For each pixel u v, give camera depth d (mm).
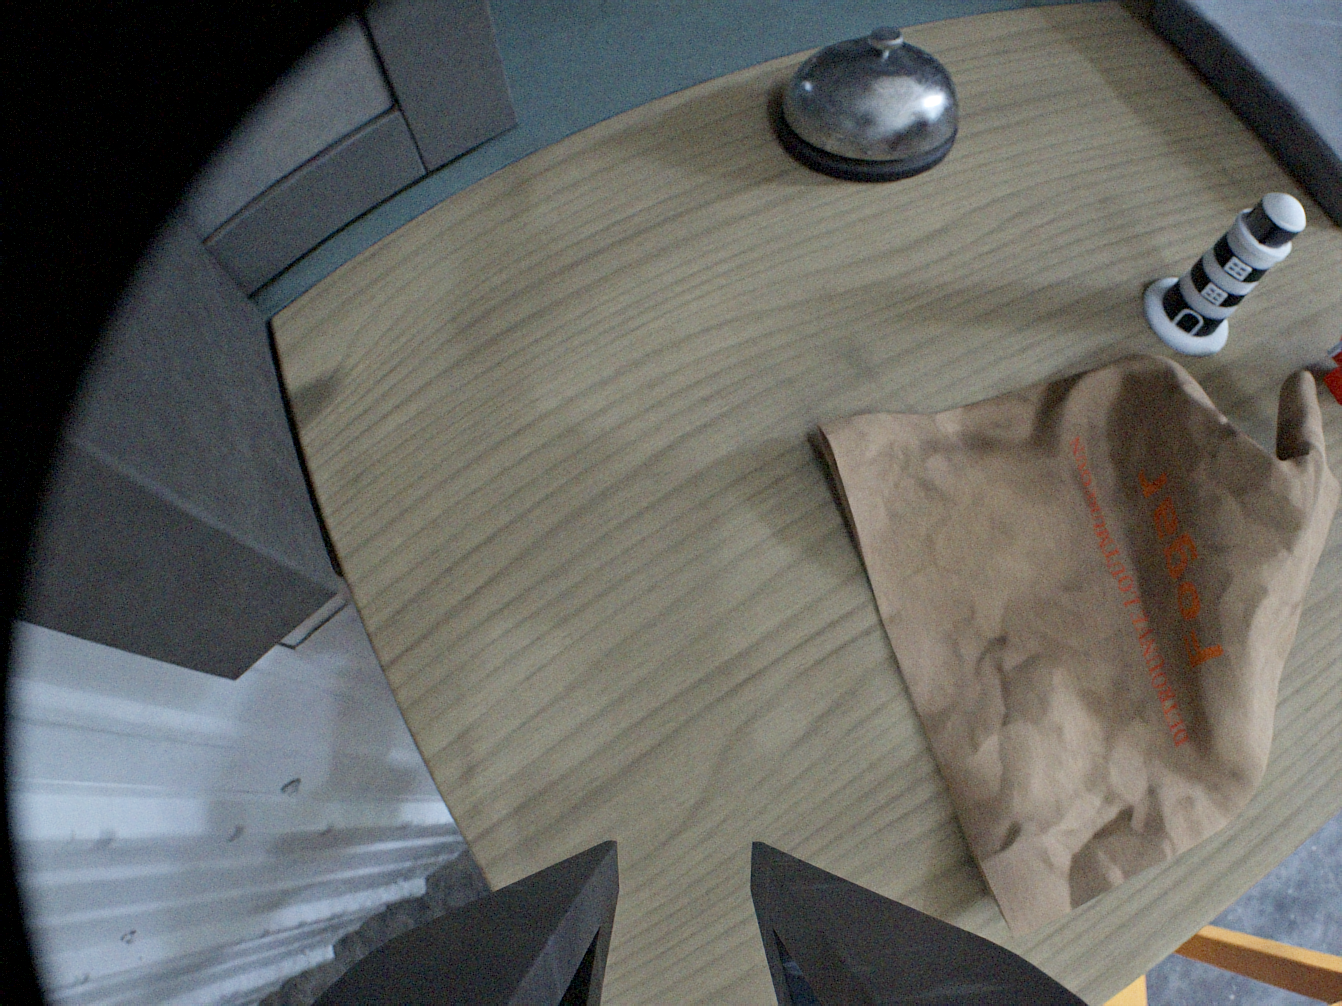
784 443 305
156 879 363
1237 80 351
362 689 401
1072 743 306
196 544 169
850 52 271
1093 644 318
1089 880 291
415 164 257
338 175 227
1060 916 290
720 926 287
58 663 164
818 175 316
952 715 302
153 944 434
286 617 246
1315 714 340
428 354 278
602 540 289
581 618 286
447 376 279
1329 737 341
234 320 217
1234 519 271
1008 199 333
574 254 293
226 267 219
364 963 69
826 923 101
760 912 135
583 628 285
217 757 329
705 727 292
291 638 305
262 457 221
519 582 282
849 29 327
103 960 359
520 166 289
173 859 373
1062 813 301
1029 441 314
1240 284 294
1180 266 348
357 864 755
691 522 296
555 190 292
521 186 289
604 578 288
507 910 93
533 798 278
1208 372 344
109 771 242
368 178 243
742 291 306
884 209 321
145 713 238
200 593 189
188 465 158
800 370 308
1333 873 1401
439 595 275
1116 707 319
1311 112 381
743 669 296
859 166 308
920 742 306
